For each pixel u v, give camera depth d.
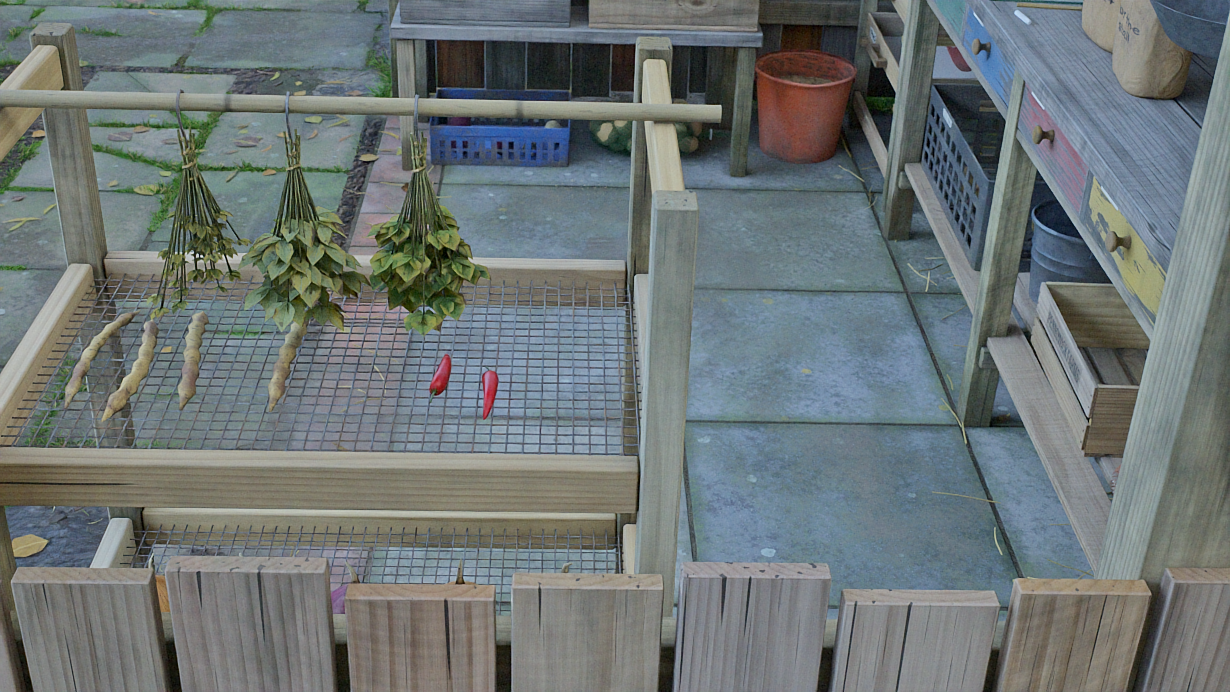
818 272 3.828
